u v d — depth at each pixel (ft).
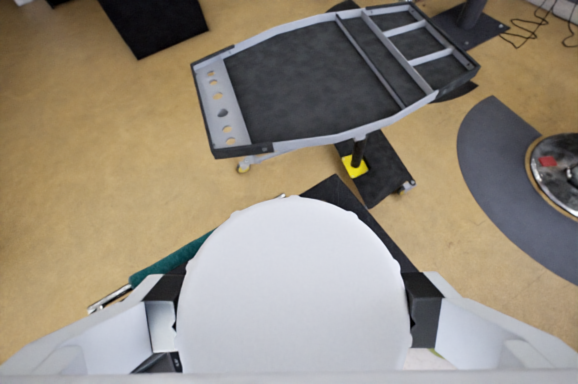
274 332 0.247
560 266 3.865
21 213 5.038
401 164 4.526
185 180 5.104
